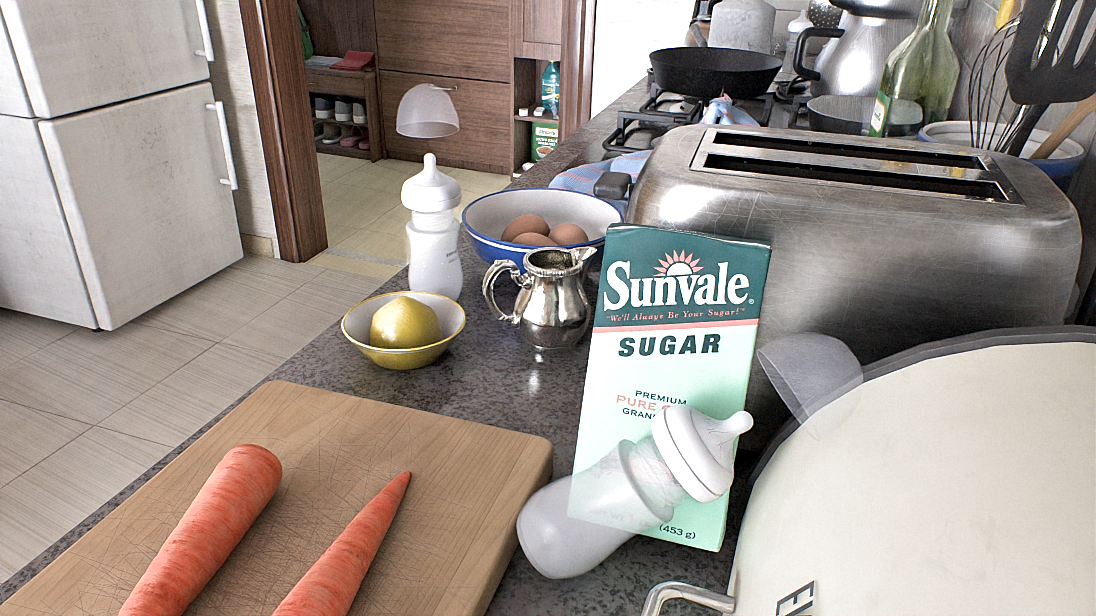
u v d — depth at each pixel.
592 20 2.108
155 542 0.410
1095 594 0.224
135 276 2.356
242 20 2.485
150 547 0.406
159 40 2.285
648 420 0.423
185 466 0.464
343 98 4.072
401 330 0.592
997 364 0.342
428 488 0.451
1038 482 0.270
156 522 0.422
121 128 2.214
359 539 0.387
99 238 2.211
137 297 2.378
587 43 2.140
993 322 0.421
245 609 0.373
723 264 0.408
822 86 1.233
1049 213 0.409
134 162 2.277
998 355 0.348
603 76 2.174
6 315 2.468
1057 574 0.234
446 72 3.692
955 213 0.407
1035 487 0.268
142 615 0.344
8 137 2.084
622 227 0.419
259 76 2.552
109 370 2.203
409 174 3.828
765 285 0.446
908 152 0.509
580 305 0.614
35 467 1.830
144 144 2.299
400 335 0.593
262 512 0.431
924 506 0.285
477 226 0.769
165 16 2.290
